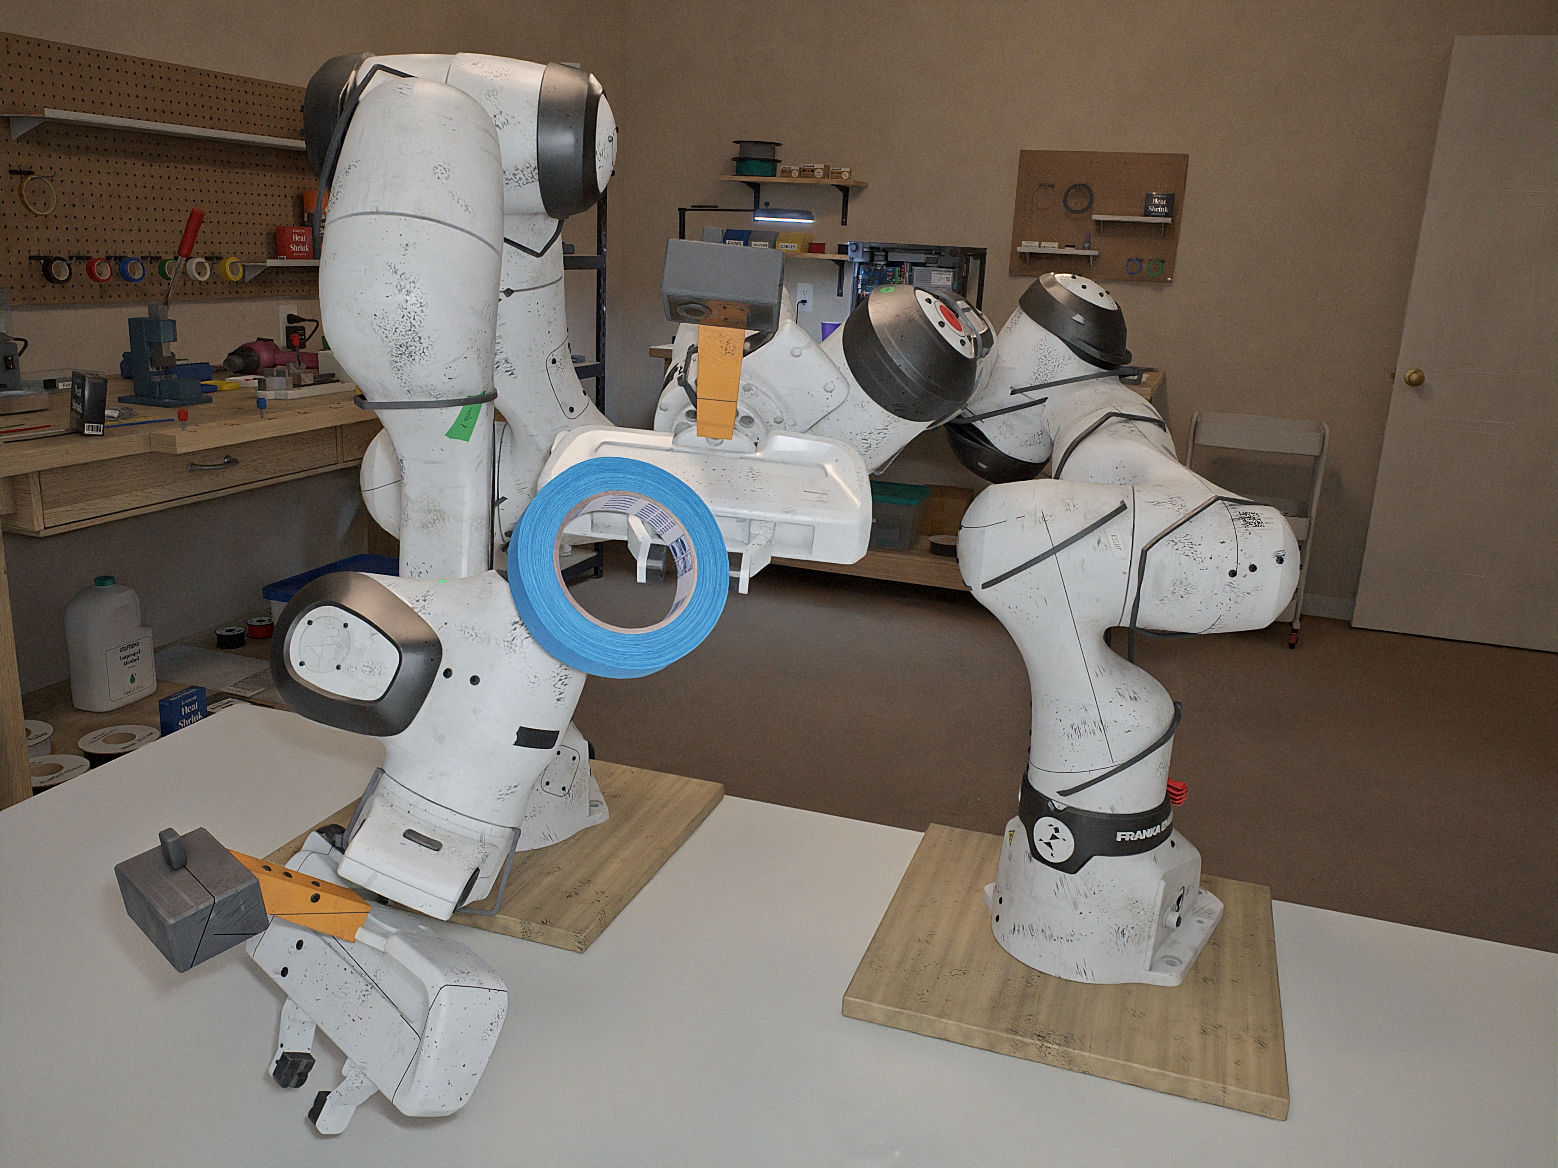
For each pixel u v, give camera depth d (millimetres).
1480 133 4122
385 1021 680
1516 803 3167
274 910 654
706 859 1196
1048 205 4732
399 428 825
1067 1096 886
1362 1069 932
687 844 1223
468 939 1043
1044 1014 949
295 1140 807
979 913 1088
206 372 2919
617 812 1242
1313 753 3425
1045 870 1001
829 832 1263
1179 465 994
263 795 1281
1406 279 4408
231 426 2355
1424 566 4488
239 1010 935
